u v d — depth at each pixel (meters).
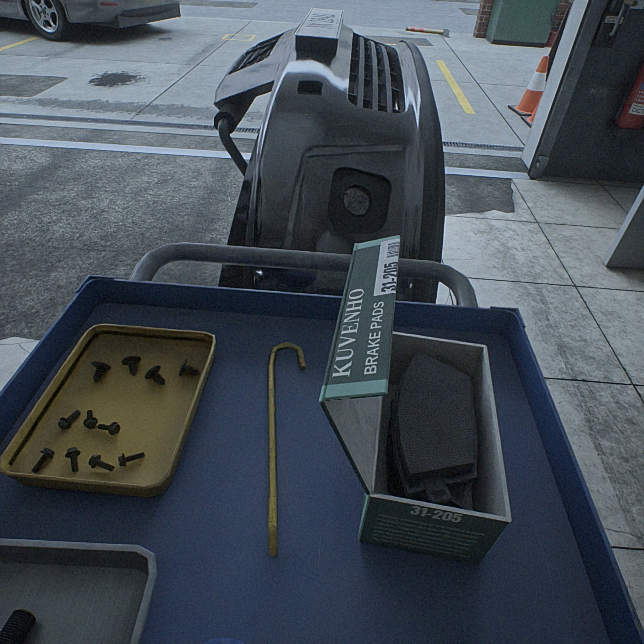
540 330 1.825
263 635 0.299
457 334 0.531
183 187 2.668
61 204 2.454
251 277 0.913
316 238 0.906
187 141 3.225
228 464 0.393
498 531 0.300
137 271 0.543
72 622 0.296
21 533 0.341
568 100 2.659
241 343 0.507
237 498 0.370
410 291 0.949
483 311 0.510
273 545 0.317
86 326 0.513
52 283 1.927
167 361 0.476
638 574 1.129
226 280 0.940
